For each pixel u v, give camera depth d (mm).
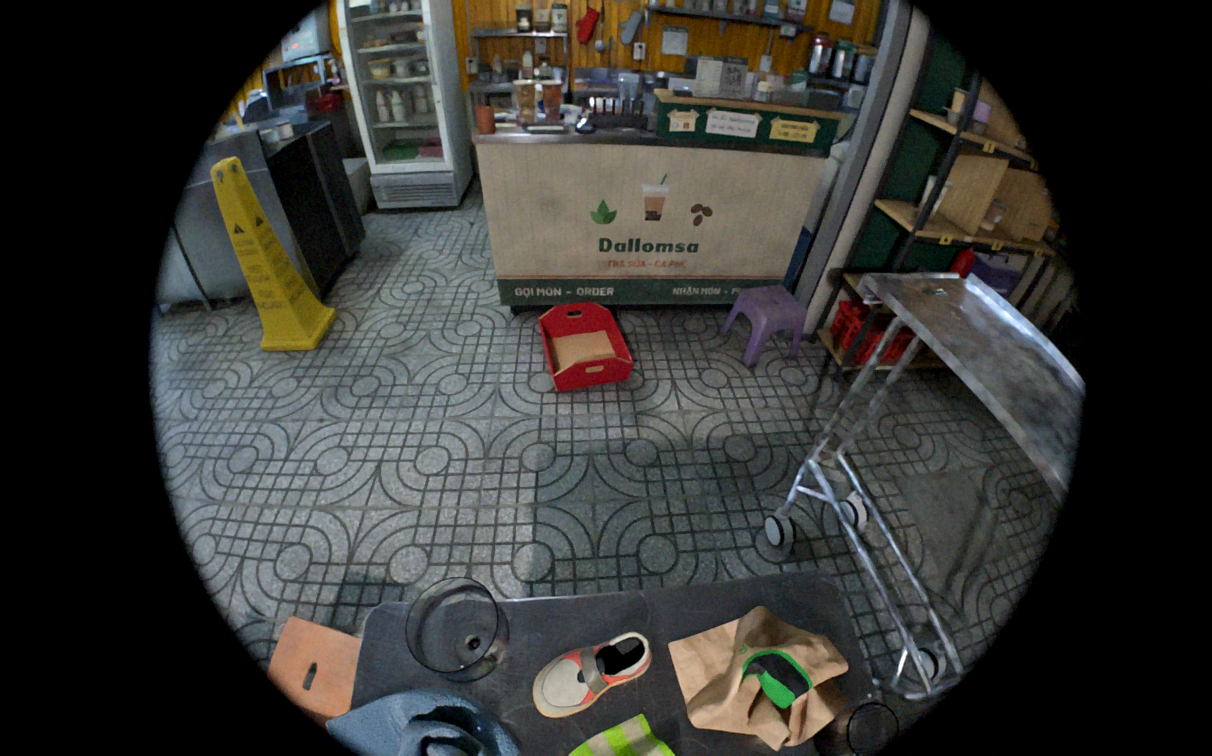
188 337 1921
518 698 438
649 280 2047
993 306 828
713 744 410
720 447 1621
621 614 517
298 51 2545
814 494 1221
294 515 1294
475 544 1287
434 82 2467
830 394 1869
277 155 1672
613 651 477
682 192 1748
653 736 414
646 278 2037
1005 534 1351
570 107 1837
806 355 2066
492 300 2270
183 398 1612
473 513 1364
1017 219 1435
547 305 2144
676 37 3048
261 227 1591
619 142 1572
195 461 1389
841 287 1894
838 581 1246
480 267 2522
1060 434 553
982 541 1336
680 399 1798
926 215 1341
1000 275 1628
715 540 1341
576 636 494
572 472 1504
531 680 454
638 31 3024
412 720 392
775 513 1312
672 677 464
